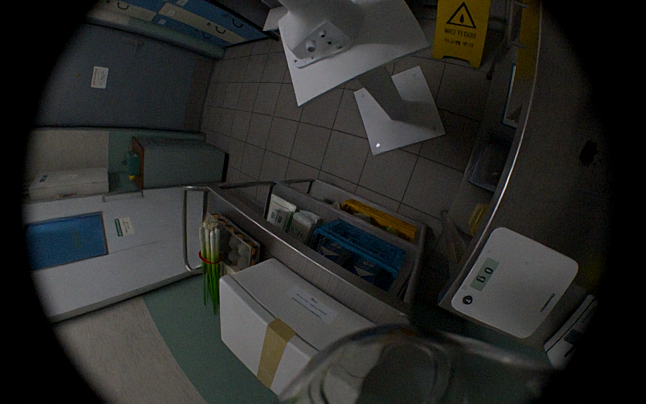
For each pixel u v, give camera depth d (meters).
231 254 0.535
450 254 0.467
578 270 0.163
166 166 1.430
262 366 0.356
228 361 0.522
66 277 0.414
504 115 0.623
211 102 2.107
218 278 0.546
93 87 1.065
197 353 0.503
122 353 0.366
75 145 1.024
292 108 1.463
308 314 0.364
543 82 0.173
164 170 1.426
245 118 1.773
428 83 0.942
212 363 0.492
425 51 0.910
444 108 0.922
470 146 0.879
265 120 1.631
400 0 0.298
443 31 0.688
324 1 0.271
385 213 1.028
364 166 1.224
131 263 0.667
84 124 1.125
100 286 0.487
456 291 0.289
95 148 1.202
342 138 1.278
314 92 0.443
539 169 0.201
